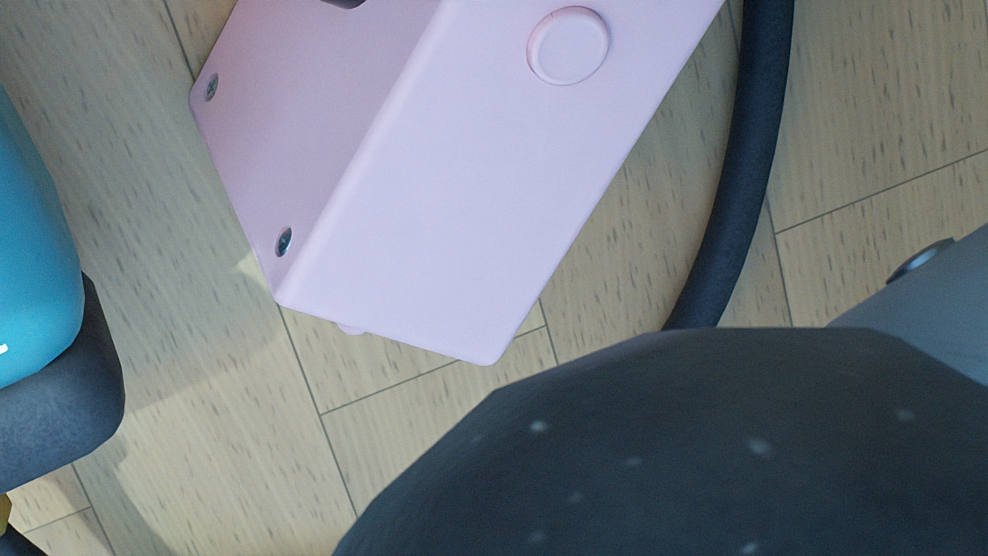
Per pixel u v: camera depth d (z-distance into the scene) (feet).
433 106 0.978
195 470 1.314
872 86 1.269
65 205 1.196
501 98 0.984
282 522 1.351
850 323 0.192
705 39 1.227
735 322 1.342
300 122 1.046
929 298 0.187
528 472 0.169
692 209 1.289
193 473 1.315
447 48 0.964
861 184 1.306
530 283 1.043
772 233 1.311
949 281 0.188
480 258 1.029
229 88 1.124
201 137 1.191
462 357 1.062
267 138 1.072
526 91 0.985
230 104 1.118
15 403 1.090
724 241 1.276
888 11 1.243
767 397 0.167
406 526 0.176
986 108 1.295
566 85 0.983
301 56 1.062
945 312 0.182
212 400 1.289
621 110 1.001
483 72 0.974
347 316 1.031
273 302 1.260
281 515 1.348
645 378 0.174
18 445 1.095
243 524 1.345
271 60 1.090
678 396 0.170
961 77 1.279
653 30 0.982
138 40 1.151
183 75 1.168
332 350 1.288
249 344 1.273
